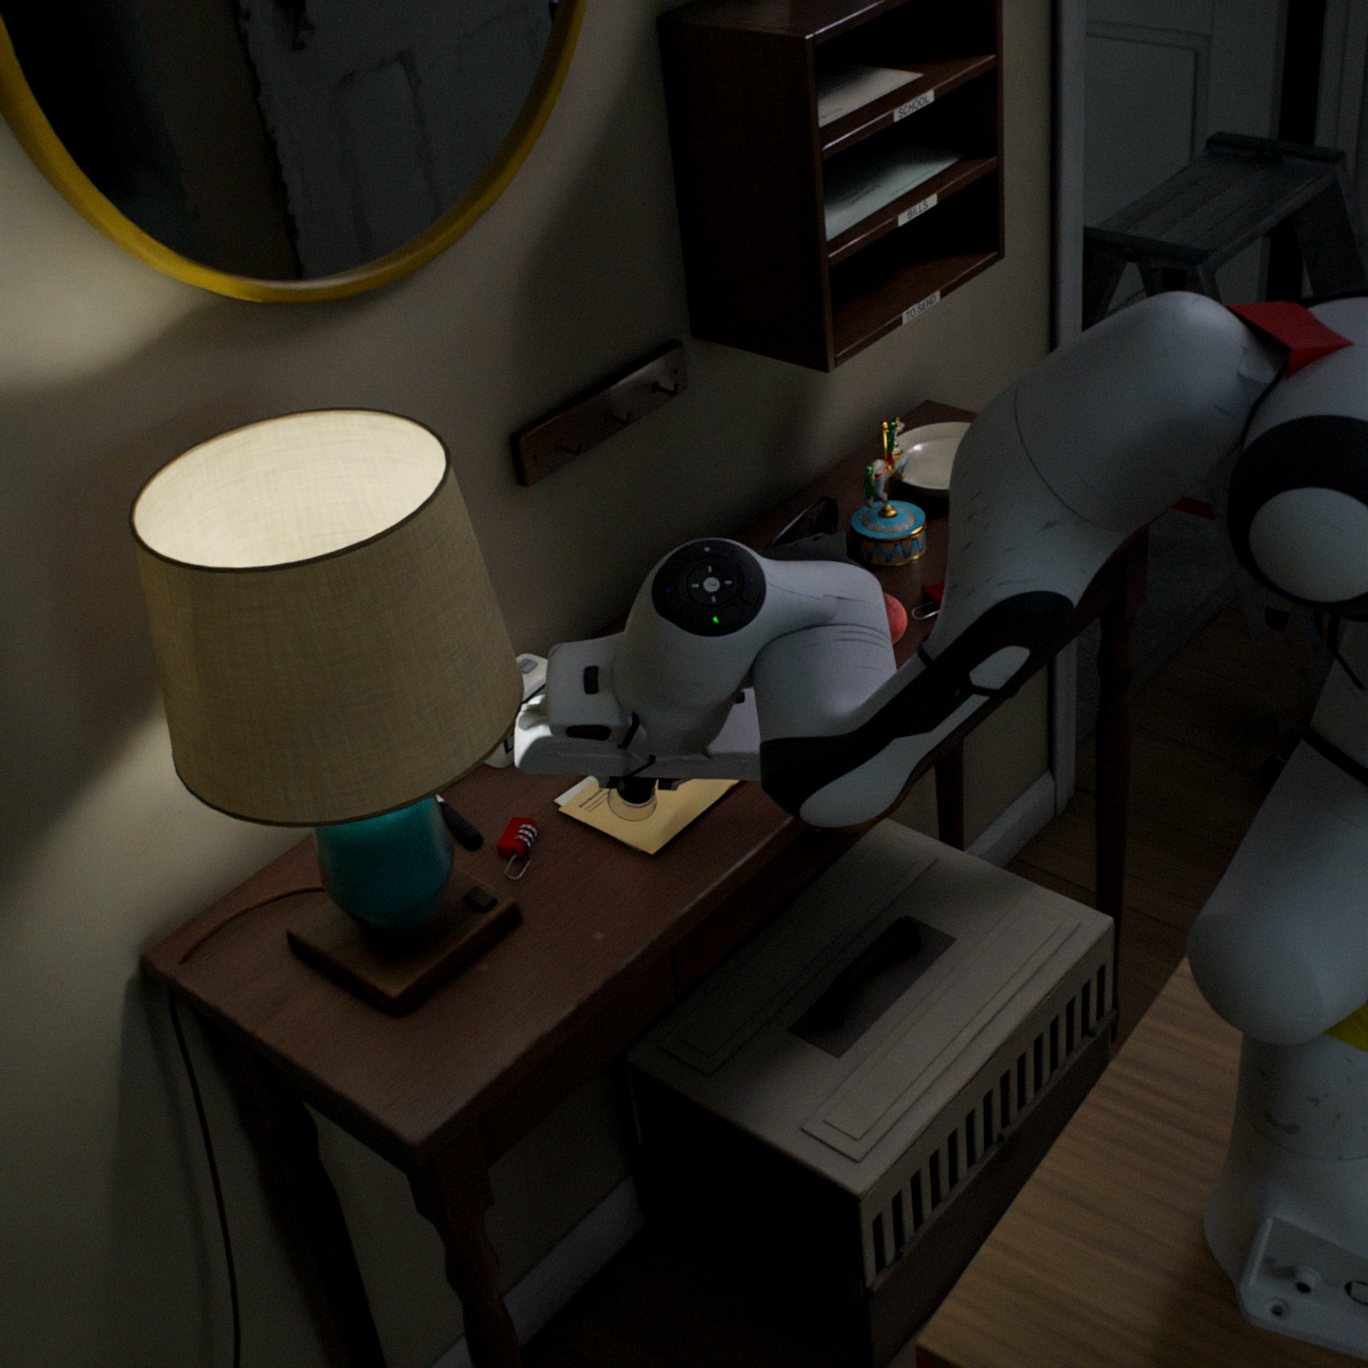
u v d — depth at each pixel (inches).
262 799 48.40
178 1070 61.61
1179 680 115.84
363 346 58.08
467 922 56.15
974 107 69.69
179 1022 60.98
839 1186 72.37
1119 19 122.71
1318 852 42.59
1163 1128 57.19
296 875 60.23
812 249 63.69
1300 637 101.05
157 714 56.42
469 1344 58.99
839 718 46.04
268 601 45.46
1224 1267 52.77
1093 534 41.16
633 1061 78.81
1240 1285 51.92
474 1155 54.47
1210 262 95.34
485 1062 52.54
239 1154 65.04
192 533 51.94
